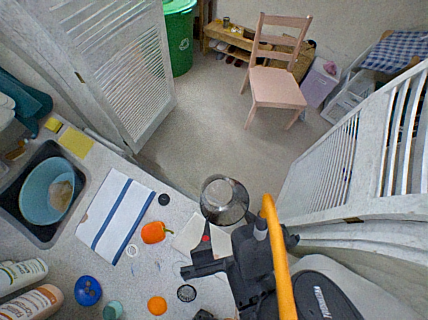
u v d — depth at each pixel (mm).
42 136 755
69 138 747
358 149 650
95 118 1019
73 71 713
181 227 632
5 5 490
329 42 1486
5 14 487
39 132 764
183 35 1524
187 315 524
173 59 1757
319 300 107
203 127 1805
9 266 477
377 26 1292
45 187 789
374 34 1324
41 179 760
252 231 152
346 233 536
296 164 1517
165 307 501
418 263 351
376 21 1277
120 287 550
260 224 131
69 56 628
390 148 509
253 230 153
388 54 1162
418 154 430
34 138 741
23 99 602
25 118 658
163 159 1687
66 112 954
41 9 510
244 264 146
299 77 1727
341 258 649
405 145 461
